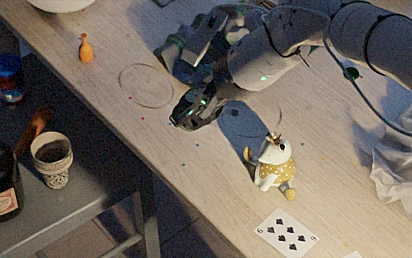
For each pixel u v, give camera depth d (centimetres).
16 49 228.1
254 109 177.4
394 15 112.9
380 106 178.0
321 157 171.0
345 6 118.8
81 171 203.9
